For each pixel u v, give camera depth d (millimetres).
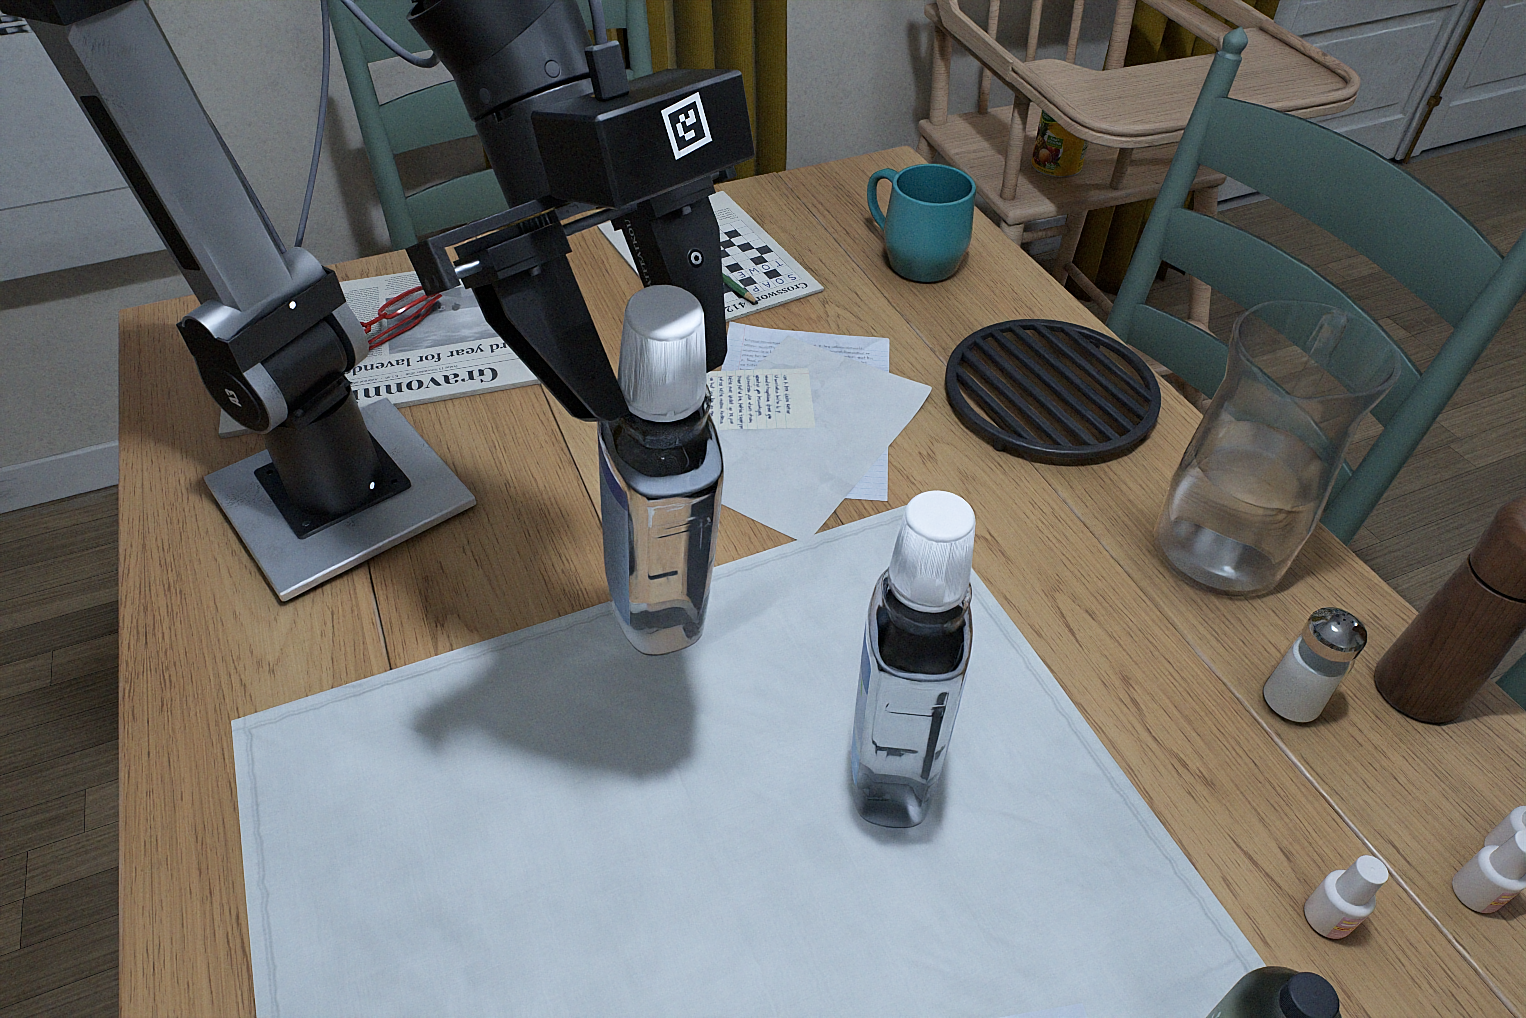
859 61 1920
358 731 672
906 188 1019
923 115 2055
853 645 720
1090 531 799
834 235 1086
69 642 1645
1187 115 1278
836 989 562
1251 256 1079
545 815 632
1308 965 572
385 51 1267
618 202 365
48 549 1781
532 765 655
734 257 1049
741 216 1103
